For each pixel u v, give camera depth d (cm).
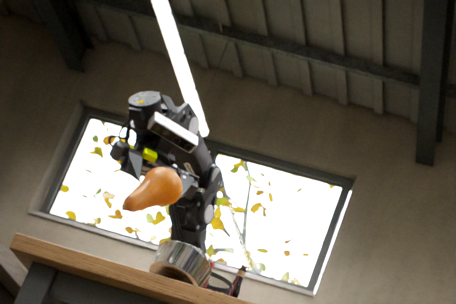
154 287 170.0
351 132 769.1
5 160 780.5
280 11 698.8
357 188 755.1
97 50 804.3
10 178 775.7
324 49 723.0
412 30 670.8
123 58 800.7
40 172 775.6
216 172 225.4
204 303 168.6
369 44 700.2
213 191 226.4
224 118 779.5
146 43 794.3
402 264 735.0
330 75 750.9
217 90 787.0
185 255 173.0
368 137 766.9
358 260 738.1
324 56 718.1
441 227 741.6
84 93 793.6
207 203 224.9
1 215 766.9
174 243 174.1
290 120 775.4
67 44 766.9
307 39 718.6
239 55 765.8
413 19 660.0
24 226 763.1
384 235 742.6
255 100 782.4
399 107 760.2
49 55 805.6
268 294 734.7
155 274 170.7
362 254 739.3
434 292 727.2
